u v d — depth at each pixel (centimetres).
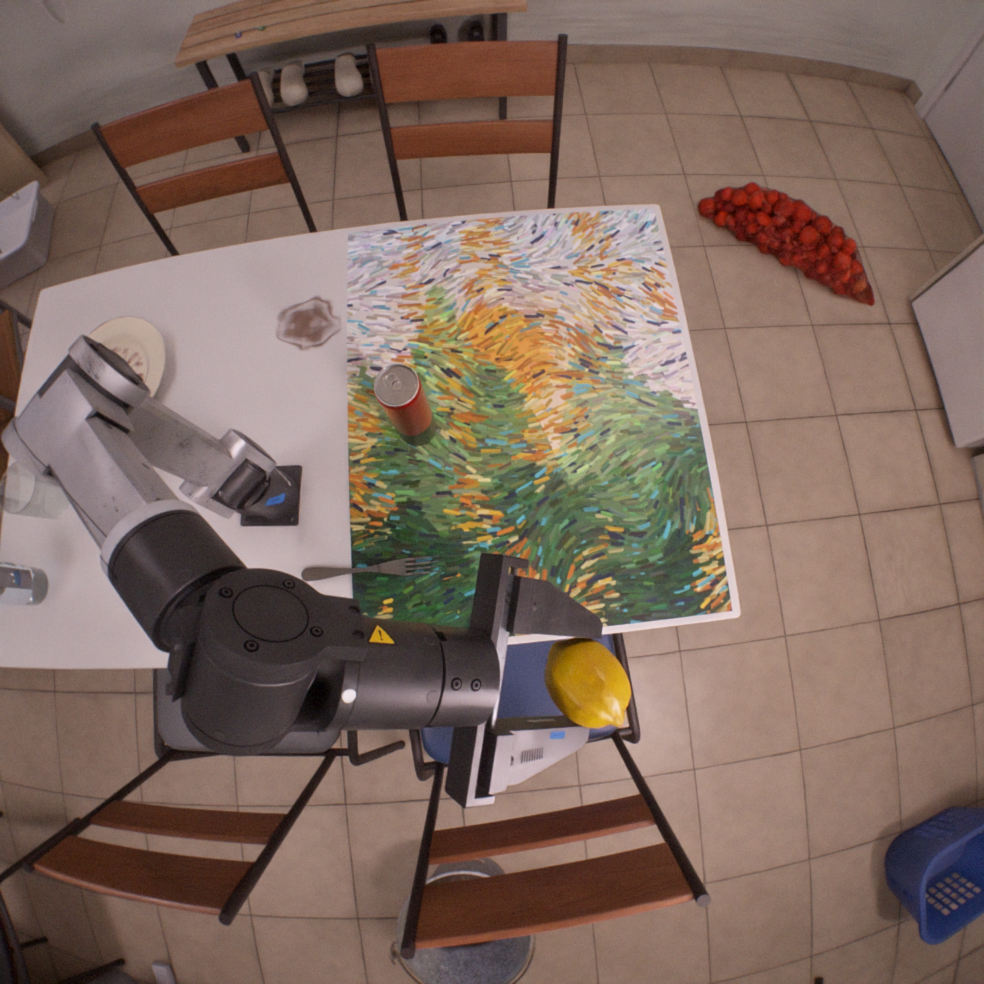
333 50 168.6
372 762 131.5
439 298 77.8
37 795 126.1
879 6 146.5
